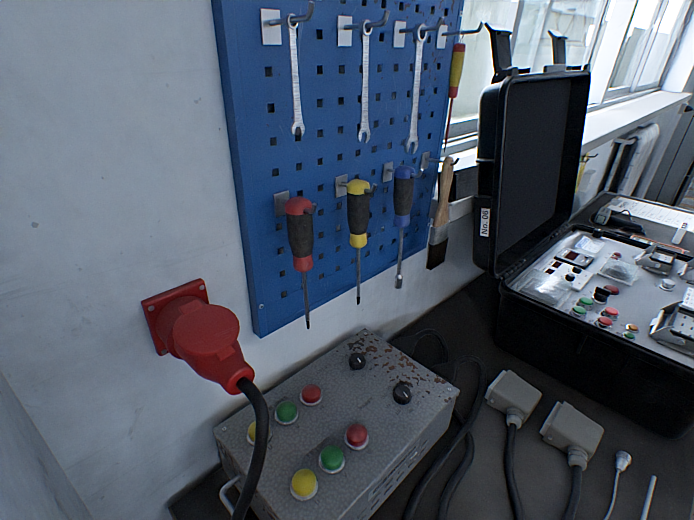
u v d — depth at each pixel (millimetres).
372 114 557
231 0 359
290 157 480
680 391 627
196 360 392
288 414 568
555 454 666
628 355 653
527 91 805
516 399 716
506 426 712
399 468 569
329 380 651
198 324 403
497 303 1054
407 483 615
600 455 666
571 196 1076
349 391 632
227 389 374
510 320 815
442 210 700
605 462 655
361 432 540
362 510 520
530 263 899
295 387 636
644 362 649
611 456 665
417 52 516
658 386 649
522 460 654
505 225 883
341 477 506
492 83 713
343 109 513
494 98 677
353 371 670
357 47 489
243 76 397
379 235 691
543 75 756
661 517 579
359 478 506
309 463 522
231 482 537
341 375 662
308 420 581
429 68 610
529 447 676
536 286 806
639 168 2069
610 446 682
